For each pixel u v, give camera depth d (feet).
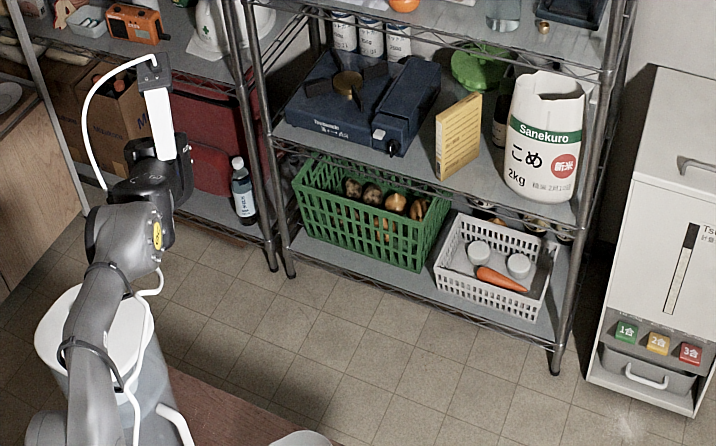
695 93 5.450
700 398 5.927
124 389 2.170
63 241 8.077
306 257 7.167
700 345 5.641
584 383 6.505
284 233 7.124
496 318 7.039
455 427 6.317
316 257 7.690
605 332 6.035
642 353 5.984
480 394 6.512
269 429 3.779
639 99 6.212
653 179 4.891
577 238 5.500
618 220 7.083
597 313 6.993
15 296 7.590
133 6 6.663
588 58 5.917
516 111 5.253
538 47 6.048
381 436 6.308
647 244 5.253
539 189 5.494
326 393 6.622
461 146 5.801
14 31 7.132
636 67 6.049
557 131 5.152
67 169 7.786
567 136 5.155
